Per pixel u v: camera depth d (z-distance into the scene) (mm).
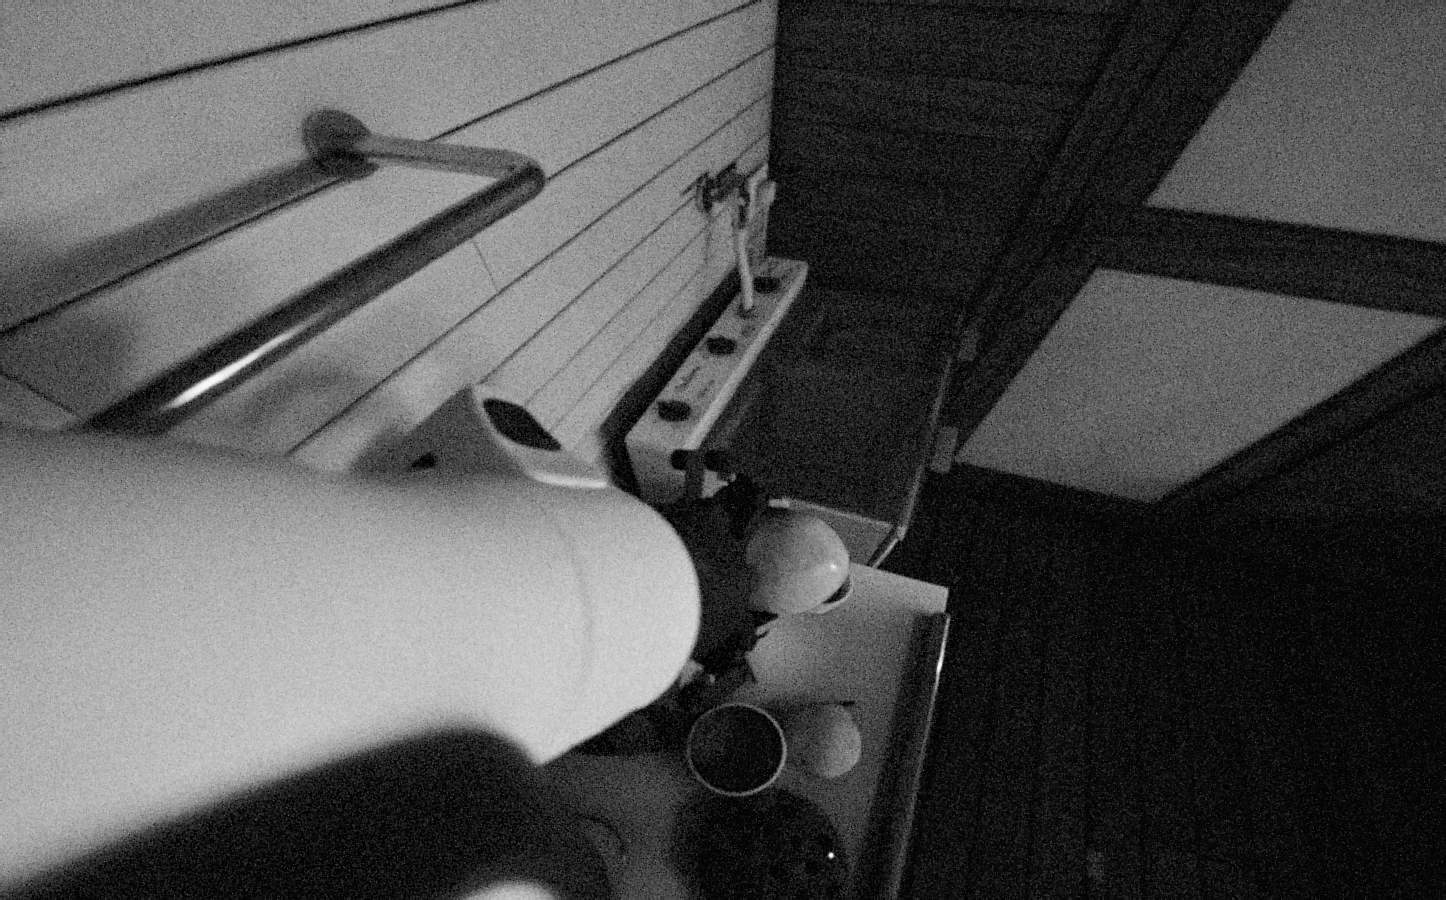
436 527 91
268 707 55
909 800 439
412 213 353
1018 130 796
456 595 84
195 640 52
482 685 81
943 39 731
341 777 55
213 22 228
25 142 193
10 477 51
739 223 772
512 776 65
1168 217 833
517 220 443
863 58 780
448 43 331
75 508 52
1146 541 1554
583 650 100
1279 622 1379
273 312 170
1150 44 660
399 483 101
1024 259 956
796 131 901
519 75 390
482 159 265
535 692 91
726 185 696
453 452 151
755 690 528
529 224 458
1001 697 1270
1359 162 705
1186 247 861
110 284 233
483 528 98
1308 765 1155
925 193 922
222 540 59
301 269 301
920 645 556
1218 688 1271
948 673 1316
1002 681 1295
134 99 215
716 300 981
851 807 460
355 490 86
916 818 1109
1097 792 1132
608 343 664
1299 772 1146
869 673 537
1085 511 1562
